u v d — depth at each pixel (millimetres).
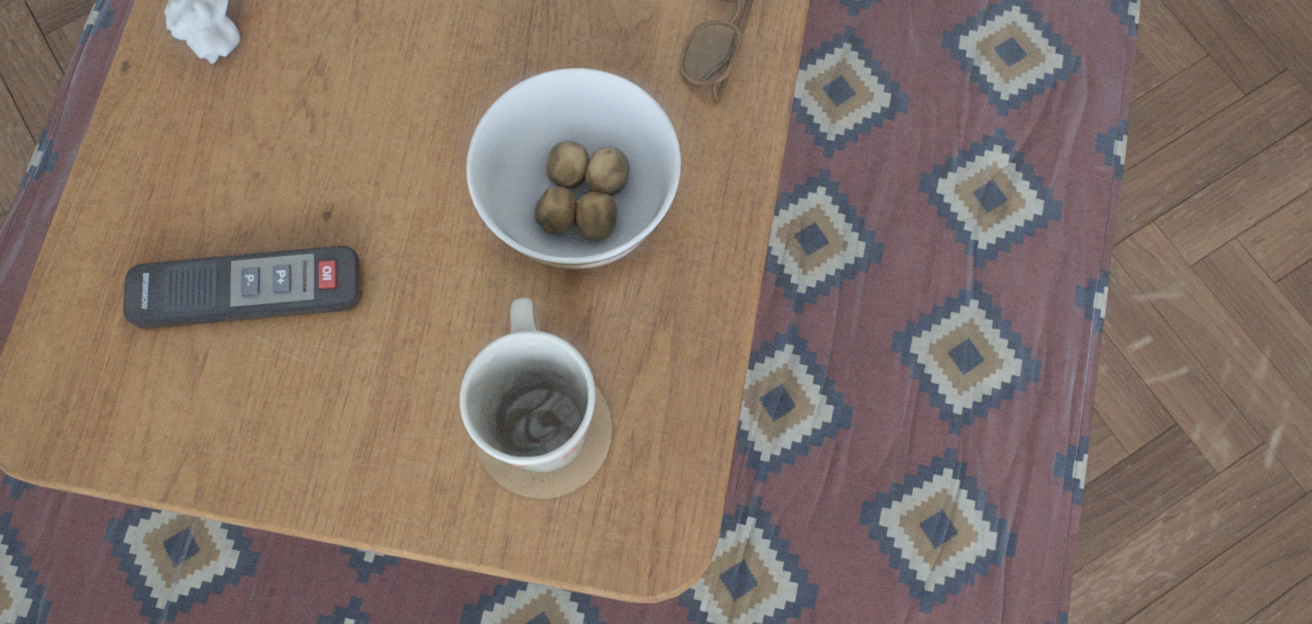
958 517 1197
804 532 1194
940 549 1187
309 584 1185
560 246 776
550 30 846
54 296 786
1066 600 1173
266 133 822
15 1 1414
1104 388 1244
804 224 1301
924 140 1332
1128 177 1320
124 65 841
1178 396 1240
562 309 778
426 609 1175
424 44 843
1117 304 1273
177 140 822
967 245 1290
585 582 722
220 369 768
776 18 846
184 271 772
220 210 804
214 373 767
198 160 816
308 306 764
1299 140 1332
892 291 1275
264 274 770
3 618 1178
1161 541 1192
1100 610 1171
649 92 828
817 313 1268
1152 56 1369
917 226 1299
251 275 767
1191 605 1172
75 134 1350
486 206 743
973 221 1299
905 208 1306
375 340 773
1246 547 1189
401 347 771
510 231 764
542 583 725
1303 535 1192
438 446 750
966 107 1344
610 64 836
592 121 794
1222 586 1177
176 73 839
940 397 1237
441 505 738
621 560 726
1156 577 1181
